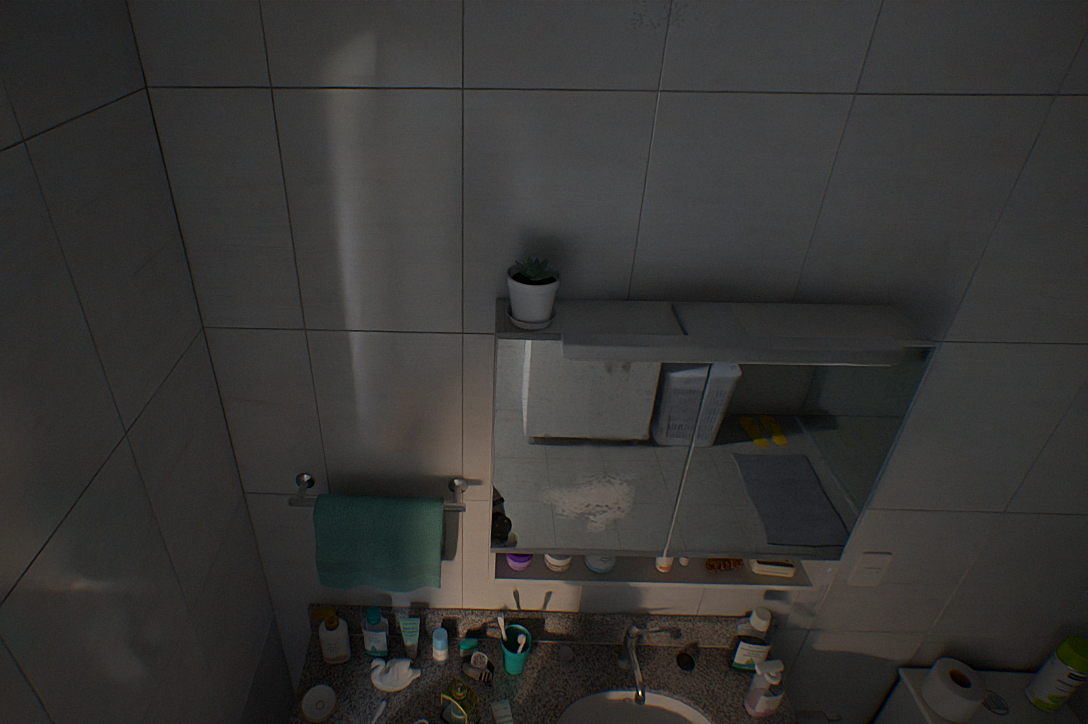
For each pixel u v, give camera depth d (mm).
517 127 998
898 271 1098
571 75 956
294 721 1463
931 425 1265
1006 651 1625
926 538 1428
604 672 1564
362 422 1311
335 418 1309
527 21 920
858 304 1133
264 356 1237
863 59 929
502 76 960
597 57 942
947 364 1191
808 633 1617
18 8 712
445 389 1260
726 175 1024
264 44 950
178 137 1025
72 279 817
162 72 974
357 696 1513
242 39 946
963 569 1475
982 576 1485
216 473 1278
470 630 1623
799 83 949
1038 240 1060
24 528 735
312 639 1638
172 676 1101
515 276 1059
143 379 994
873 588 1520
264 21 933
